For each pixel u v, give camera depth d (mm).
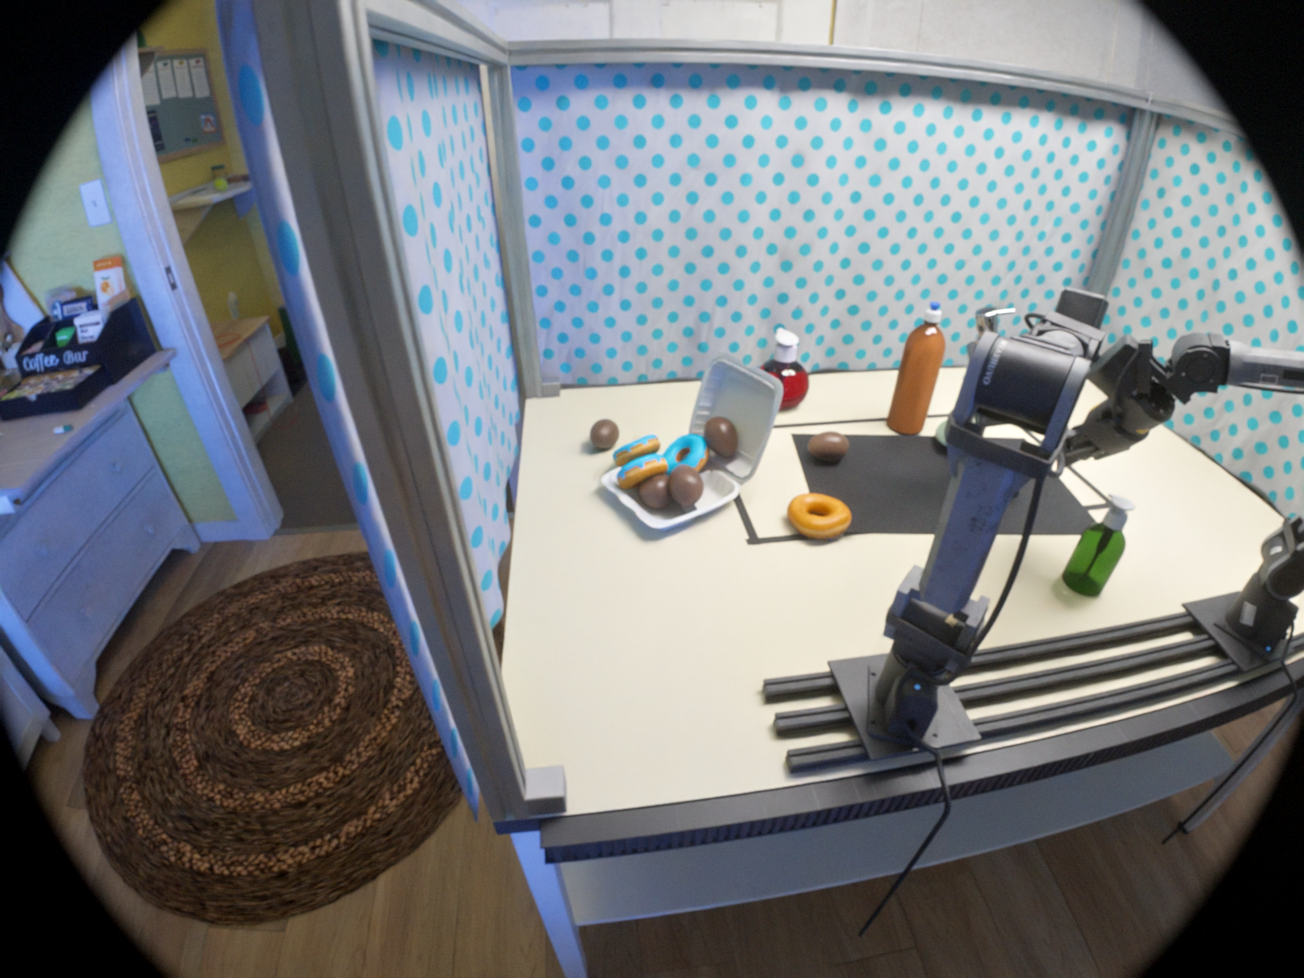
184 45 2445
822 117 1165
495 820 600
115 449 1643
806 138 1189
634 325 1377
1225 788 1075
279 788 1324
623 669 763
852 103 1163
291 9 221
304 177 255
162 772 1331
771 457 1179
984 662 745
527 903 1151
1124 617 819
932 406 1359
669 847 622
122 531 1655
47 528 1353
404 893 1156
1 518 1186
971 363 455
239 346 2460
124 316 1465
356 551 2041
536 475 1129
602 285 1310
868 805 629
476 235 911
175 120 2461
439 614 427
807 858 1016
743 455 1073
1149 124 1182
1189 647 741
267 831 1243
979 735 648
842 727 692
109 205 1412
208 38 2631
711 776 645
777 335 1277
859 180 1262
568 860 609
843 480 1107
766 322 1422
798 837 1048
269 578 1917
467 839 1257
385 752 1421
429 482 358
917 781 636
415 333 331
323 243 273
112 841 1163
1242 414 1096
